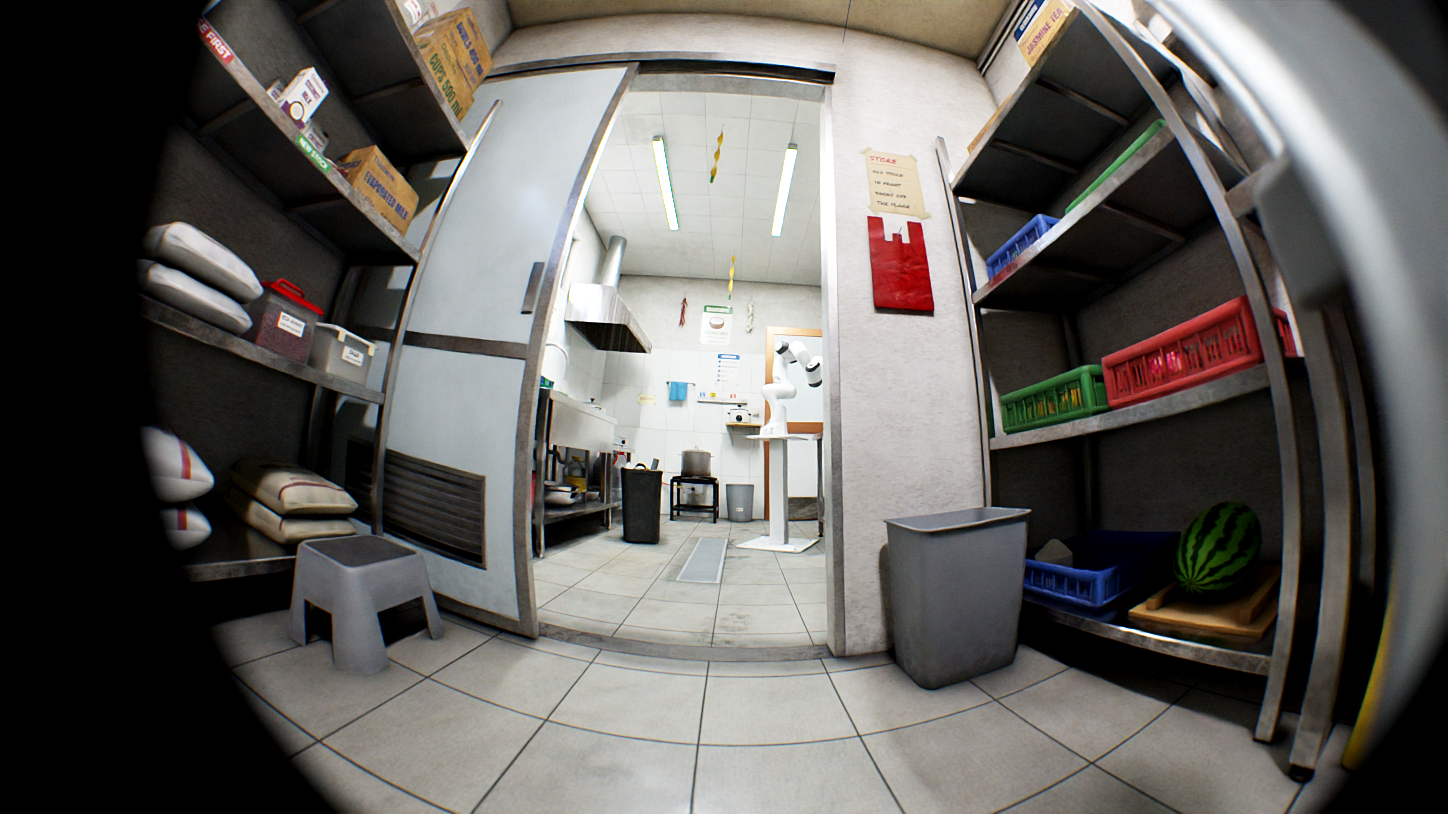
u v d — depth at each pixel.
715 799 0.278
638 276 4.476
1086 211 0.752
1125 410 0.625
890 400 1.138
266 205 0.319
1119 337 1.107
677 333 4.352
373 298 0.793
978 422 1.170
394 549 0.463
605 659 0.663
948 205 1.452
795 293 4.825
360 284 0.783
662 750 0.376
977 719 0.478
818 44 1.693
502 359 0.885
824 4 1.664
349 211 0.542
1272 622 0.244
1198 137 0.479
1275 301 0.552
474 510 0.750
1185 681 0.347
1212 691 0.278
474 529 0.730
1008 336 1.304
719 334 4.453
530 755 0.249
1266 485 0.512
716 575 1.640
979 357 1.184
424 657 0.344
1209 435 0.721
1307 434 0.429
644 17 1.573
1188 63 0.601
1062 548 0.859
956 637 0.677
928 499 1.056
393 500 0.655
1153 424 0.928
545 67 1.313
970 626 0.691
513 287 0.959
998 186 1.416
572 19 1.494
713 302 4.569
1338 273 0.080
